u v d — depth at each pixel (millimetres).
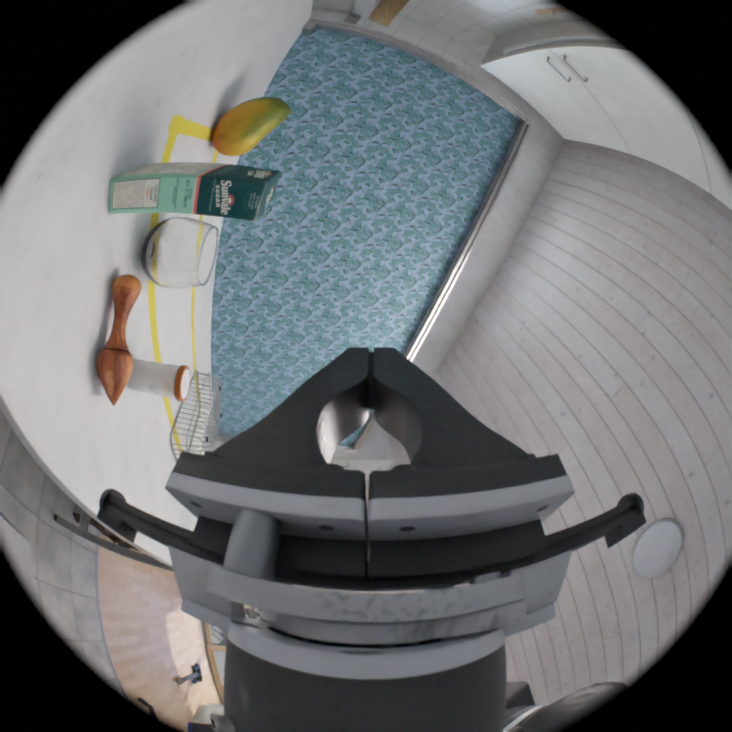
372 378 93
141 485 291
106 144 66
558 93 407
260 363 916
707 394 348
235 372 916
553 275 1241
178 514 470
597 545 697
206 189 156
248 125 259
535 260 1368
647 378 685
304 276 746
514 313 1528
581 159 877
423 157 562
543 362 1289
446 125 493
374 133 498
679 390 508
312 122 448
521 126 467
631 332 780
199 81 121
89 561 430
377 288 823
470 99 426
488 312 1757
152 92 67
